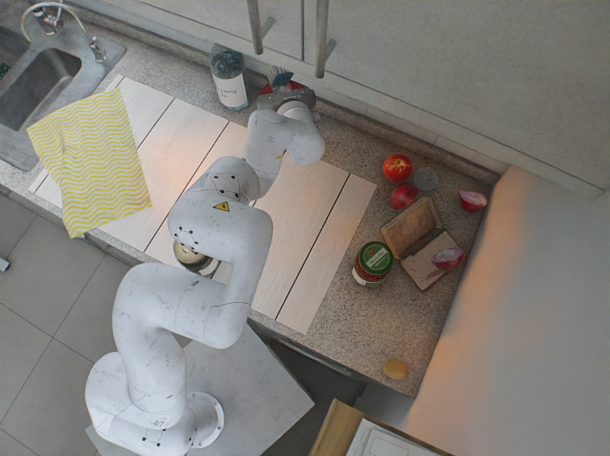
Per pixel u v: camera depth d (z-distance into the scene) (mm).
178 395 604
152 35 1252
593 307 425
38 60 1297
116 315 535
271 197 1118
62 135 1159
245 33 557
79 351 1816
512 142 506
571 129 443
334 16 463
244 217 557
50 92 1387
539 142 484
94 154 1154
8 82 1243
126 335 531
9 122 1287
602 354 374
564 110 426
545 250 618
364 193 1127
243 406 974
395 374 928
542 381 459
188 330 545
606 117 406
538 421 427
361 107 1132
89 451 1669
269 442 947
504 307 680
